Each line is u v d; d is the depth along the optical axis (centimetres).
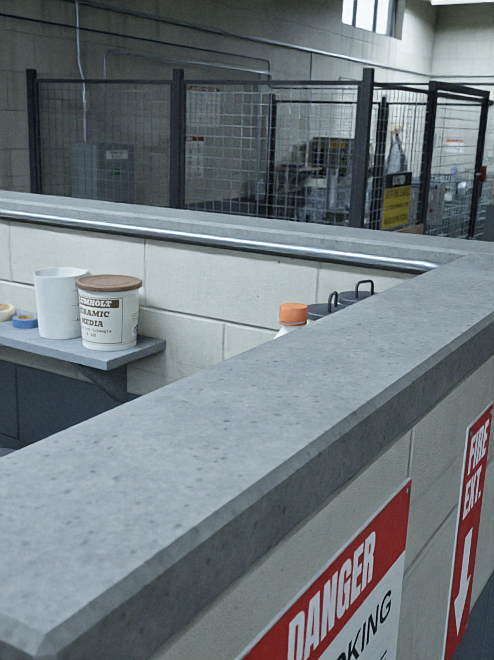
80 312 157.1
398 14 870.1
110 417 52.0
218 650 41.5
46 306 160.5
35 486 42.0
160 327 165.7
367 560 59.7
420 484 70.2
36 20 419.2
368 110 326.4
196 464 45.4
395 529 64.7
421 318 82.2
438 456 74.1
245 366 63.9
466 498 85.9
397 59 871.1
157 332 166.4
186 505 40.5
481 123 479.5
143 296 166.4
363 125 328.7
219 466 45.2
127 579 34.1
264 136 649.9
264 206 668.2
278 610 47.4
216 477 43.8
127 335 156.9
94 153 450.1
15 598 32.3
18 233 182.3
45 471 43.8
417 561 73.5
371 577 61.2
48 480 42.7
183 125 376.7
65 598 32.4
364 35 786.8
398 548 66.3
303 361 65.8
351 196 338.8
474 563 95.2
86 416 182.5
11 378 193.6
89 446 47.3
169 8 518.7
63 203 177.8
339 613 56.1
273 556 45.6
